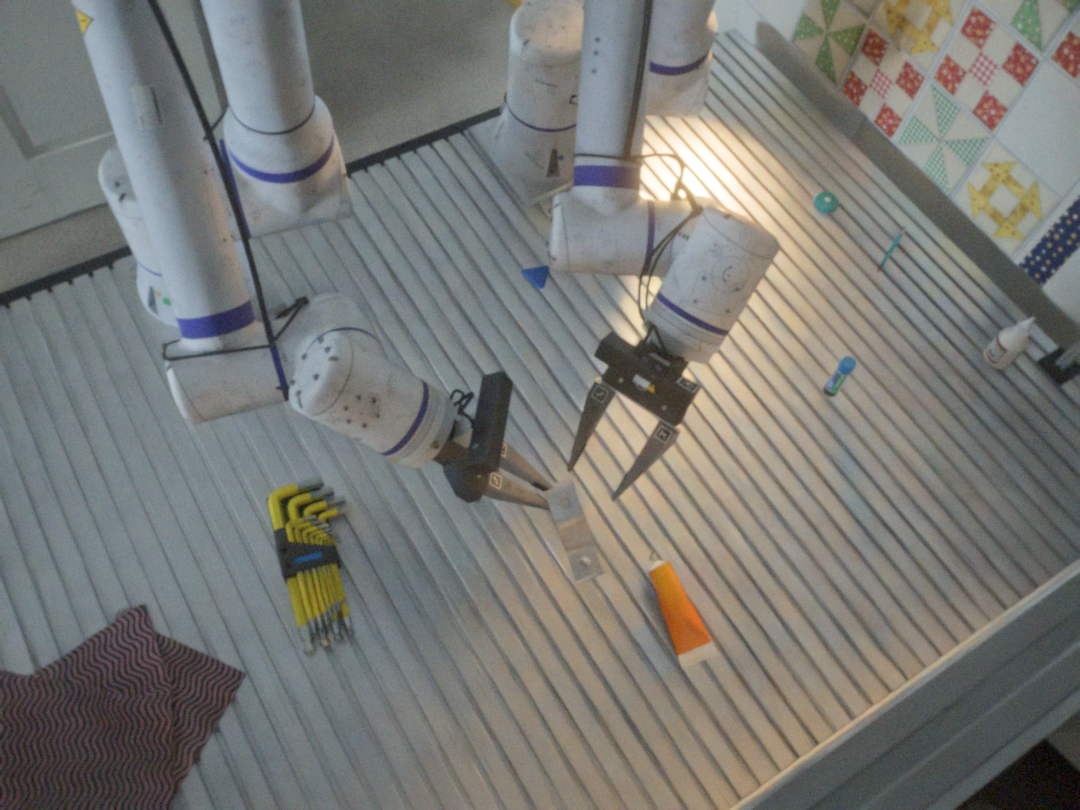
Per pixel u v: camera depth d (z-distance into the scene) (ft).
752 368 5.381
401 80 10.044
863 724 1.306
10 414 4.886
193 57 8.141
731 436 5.145
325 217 4.878
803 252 5.883
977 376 5.472
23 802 3.980
